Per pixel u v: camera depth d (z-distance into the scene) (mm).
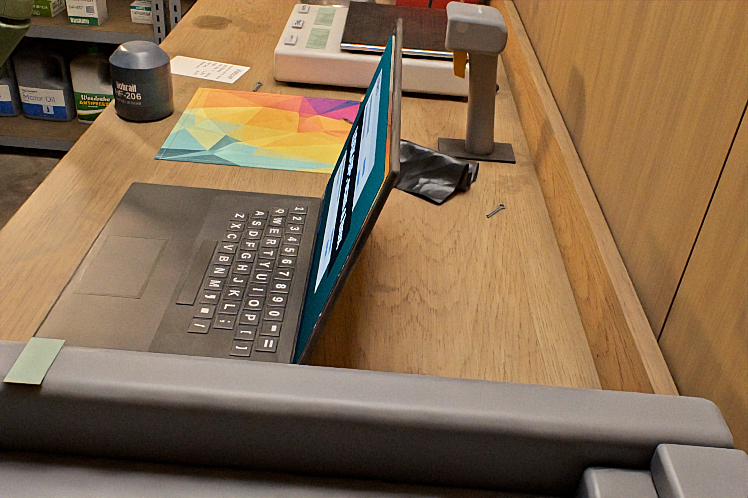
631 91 697
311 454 298
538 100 1003
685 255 549
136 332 641
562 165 846
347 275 513
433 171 915
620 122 721
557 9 1028
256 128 1031
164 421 291
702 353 509
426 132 1063
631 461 292
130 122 1020
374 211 484
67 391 287
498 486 304
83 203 838
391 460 298
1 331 653
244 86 1156
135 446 300
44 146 2747
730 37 506
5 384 287
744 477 273
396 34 703
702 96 542
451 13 897
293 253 755
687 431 291
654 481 284
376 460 298
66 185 868
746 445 442
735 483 270
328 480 301
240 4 1513
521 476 300
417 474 302
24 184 2644
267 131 1025
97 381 290
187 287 696
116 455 303
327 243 648
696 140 546
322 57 1133
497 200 913
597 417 293
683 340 540
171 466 301
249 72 1206
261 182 908
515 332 703
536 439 289
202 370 298
